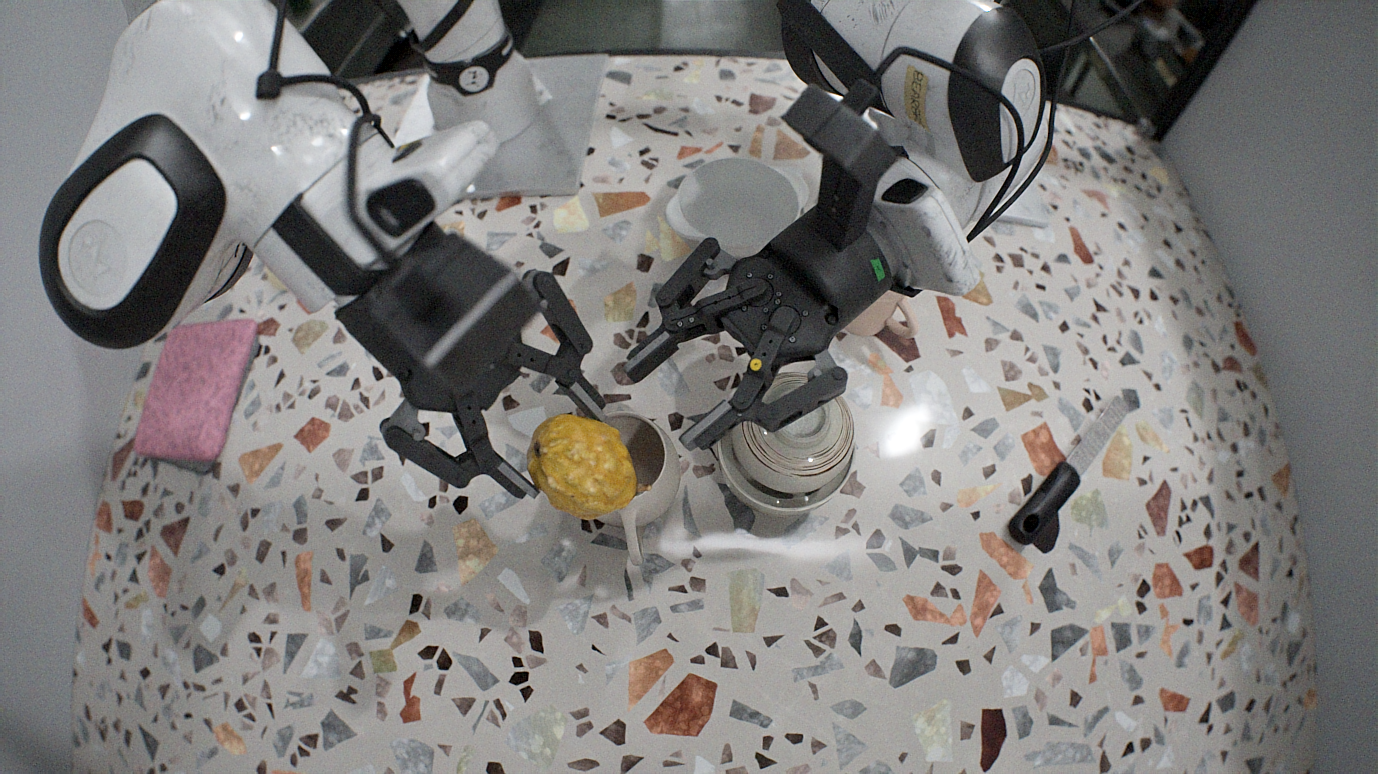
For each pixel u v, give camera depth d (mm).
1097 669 449
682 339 376
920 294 622
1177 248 671
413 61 1976
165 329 193
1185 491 520
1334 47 333
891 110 308
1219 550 488
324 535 511
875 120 727
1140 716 422
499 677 462
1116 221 685
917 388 575
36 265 389
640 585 498
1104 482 529
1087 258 653
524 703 453
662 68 794
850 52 292
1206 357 593
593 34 2262
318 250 209
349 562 501
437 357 161
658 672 467
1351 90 330
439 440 554
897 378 580
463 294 169
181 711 418
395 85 808
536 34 2282
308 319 617
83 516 482
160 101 150
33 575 379
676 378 580
